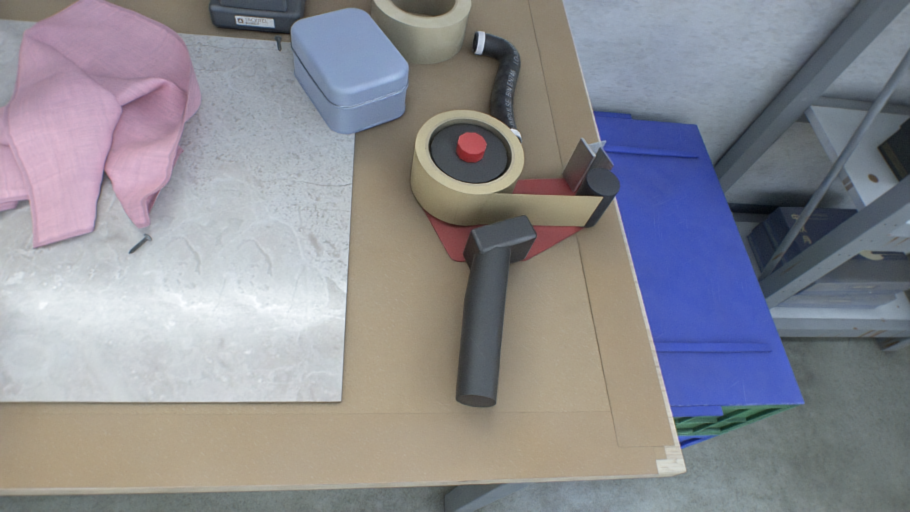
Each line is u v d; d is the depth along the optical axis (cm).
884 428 134.3
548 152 55.7
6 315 38.6
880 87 109.9
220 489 36.5
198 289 41.9
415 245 47.4
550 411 41.4
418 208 49.5
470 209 46.3
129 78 49.1
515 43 64.3
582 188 47.9
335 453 37.5
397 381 40.9
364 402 39.7
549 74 62.2
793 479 123.9
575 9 91.2
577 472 39.3
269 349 40.3
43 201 42.9
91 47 53.1
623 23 94.0
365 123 52.6
